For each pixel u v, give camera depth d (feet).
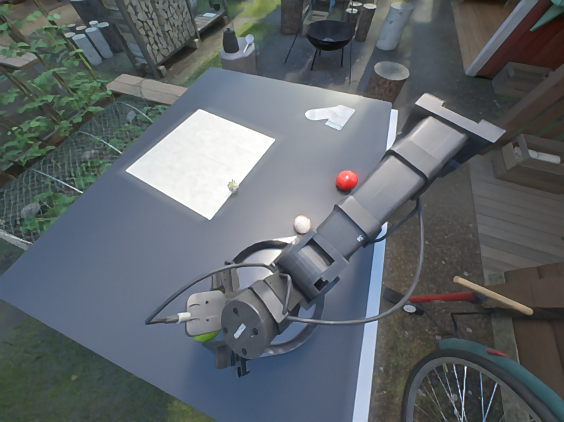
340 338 1.529
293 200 2.148
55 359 3.613
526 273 3.571
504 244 4.602
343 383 1.397
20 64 4.971
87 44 8.263
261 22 10.948
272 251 1.856
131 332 1.558
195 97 3.092
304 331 1.525
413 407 3.149
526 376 2.077
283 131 2.690
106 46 8.892
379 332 3.786
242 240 1.928
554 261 4.399
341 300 1.660
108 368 3.545
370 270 1.778
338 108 2.905
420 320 3.880
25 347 3.706
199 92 3.158
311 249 0.763
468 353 2.639
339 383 1.397
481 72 7.941
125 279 1.756
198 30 9.299
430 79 8.074
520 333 3.370
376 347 3.672
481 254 4.492
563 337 2.856
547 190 5.289
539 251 4.515
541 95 4.403
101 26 8.583
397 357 3.594
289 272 0.790
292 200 2.148
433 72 8.335
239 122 2.790
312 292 0.727
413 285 0.689
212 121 2.804
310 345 1.508
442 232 4.783
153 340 1.531
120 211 2.098
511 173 5.250
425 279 4.253
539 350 3.062
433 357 3.068
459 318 3.887
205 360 1.468
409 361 3.562
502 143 5.613
